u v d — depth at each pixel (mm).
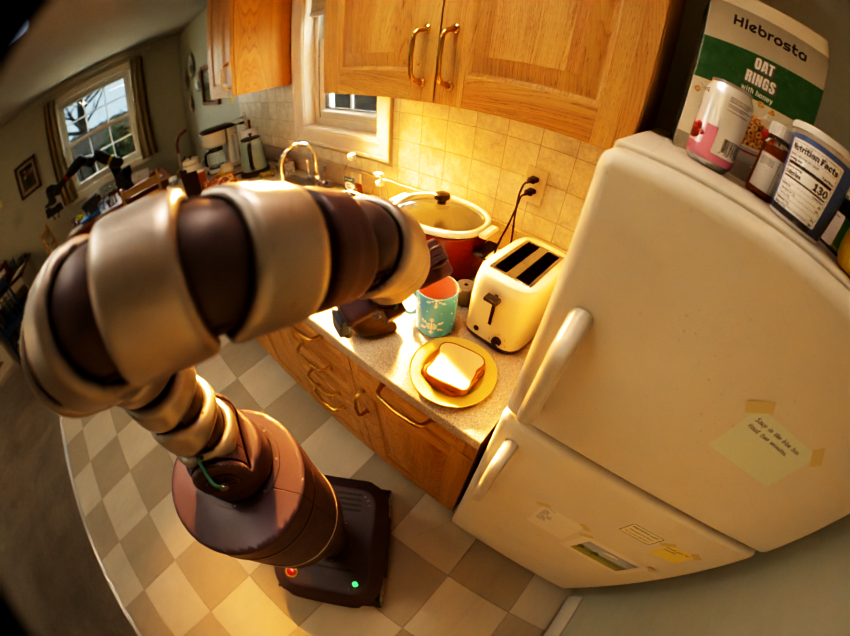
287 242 146
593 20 328
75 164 1108
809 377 181
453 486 988
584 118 450
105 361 94
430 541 1203
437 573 1107
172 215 104
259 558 412
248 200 133
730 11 176
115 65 1084
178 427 297
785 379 201
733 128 234
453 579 1096
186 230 110
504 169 918
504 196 975
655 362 290
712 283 215
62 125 939
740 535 321
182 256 109
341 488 1136
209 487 357
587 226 261
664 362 283
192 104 1962
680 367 274
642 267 249
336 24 552
